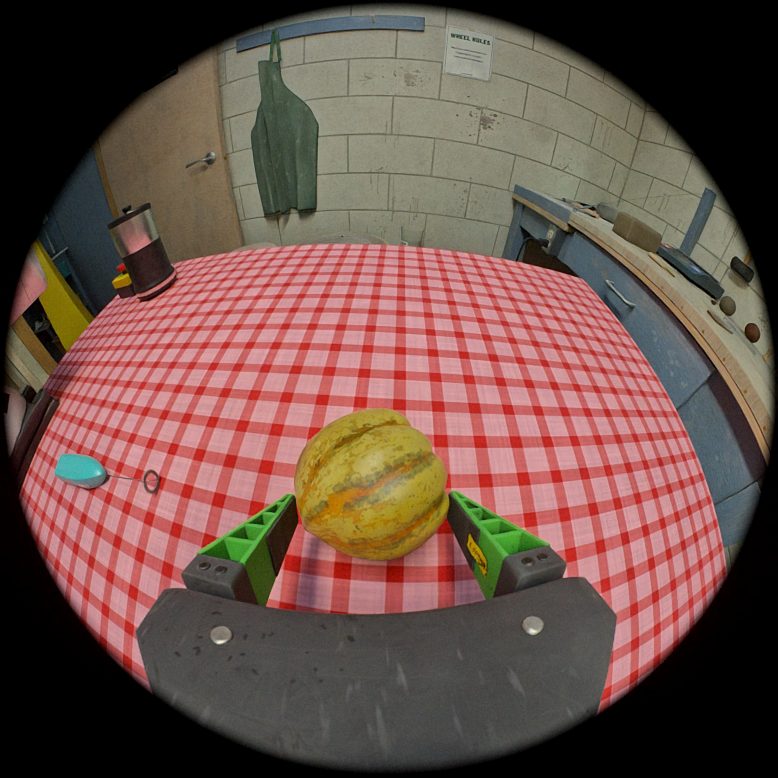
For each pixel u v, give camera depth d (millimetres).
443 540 173
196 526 161
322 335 308
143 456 190
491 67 497
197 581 55
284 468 203
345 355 288
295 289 377
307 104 681
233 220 1019
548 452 220
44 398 175
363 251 476
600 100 460
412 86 627
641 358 330
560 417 246
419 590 149
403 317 337
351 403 248
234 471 196
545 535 171
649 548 146
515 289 416
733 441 180
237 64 430
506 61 455
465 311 355
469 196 1048
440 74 568
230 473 195
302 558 159
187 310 348
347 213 1150
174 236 1020
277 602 136
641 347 419
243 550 81
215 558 67
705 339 236
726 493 173
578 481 200
